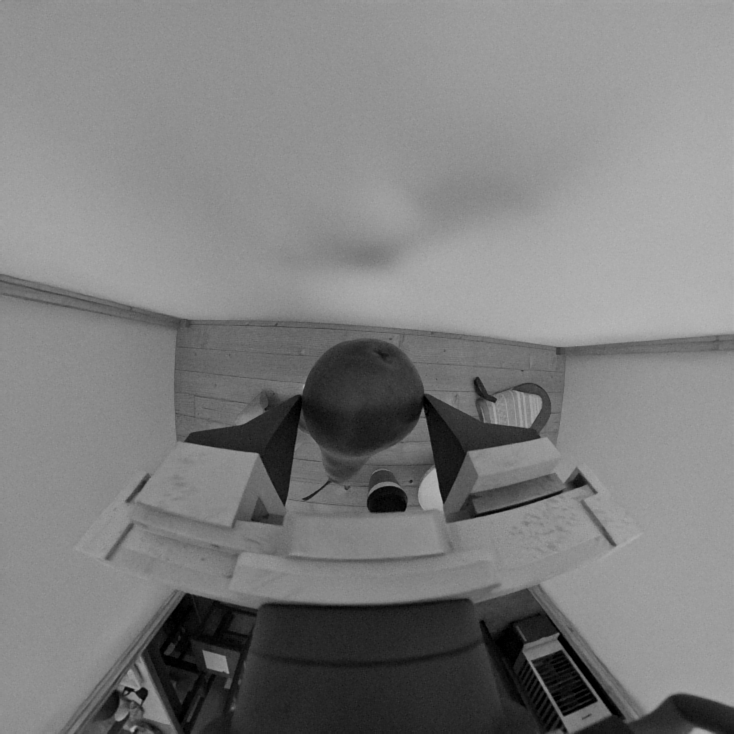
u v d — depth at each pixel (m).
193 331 0.407
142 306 0.263
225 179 0.062
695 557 0.130
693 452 0.163
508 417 0.409
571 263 0.099
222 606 0.999
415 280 0.176
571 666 0.855
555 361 0.449
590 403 0.362
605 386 0.328
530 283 0.142
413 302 0.243
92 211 0.060
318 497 0.416
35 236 0.064
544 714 0.678
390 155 0.056
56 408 0.157
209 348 0.409
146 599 0.227
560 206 0.061
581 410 0.385
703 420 0.157
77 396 0.185
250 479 0.060
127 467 0.258
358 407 0.101
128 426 0.271
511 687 0.744
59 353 0.162
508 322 0.281
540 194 0.059
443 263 0.138
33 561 0.107
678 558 0.146
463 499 0.069
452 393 0.433
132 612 0.196
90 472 0.192
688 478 0.162
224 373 0.410
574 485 0.064
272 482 0.076
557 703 0.736
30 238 0.064
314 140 0.050
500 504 0.059
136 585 0.218
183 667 0.723
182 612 1.130
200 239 0.104
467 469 0.069
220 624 1.076
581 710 0.597
